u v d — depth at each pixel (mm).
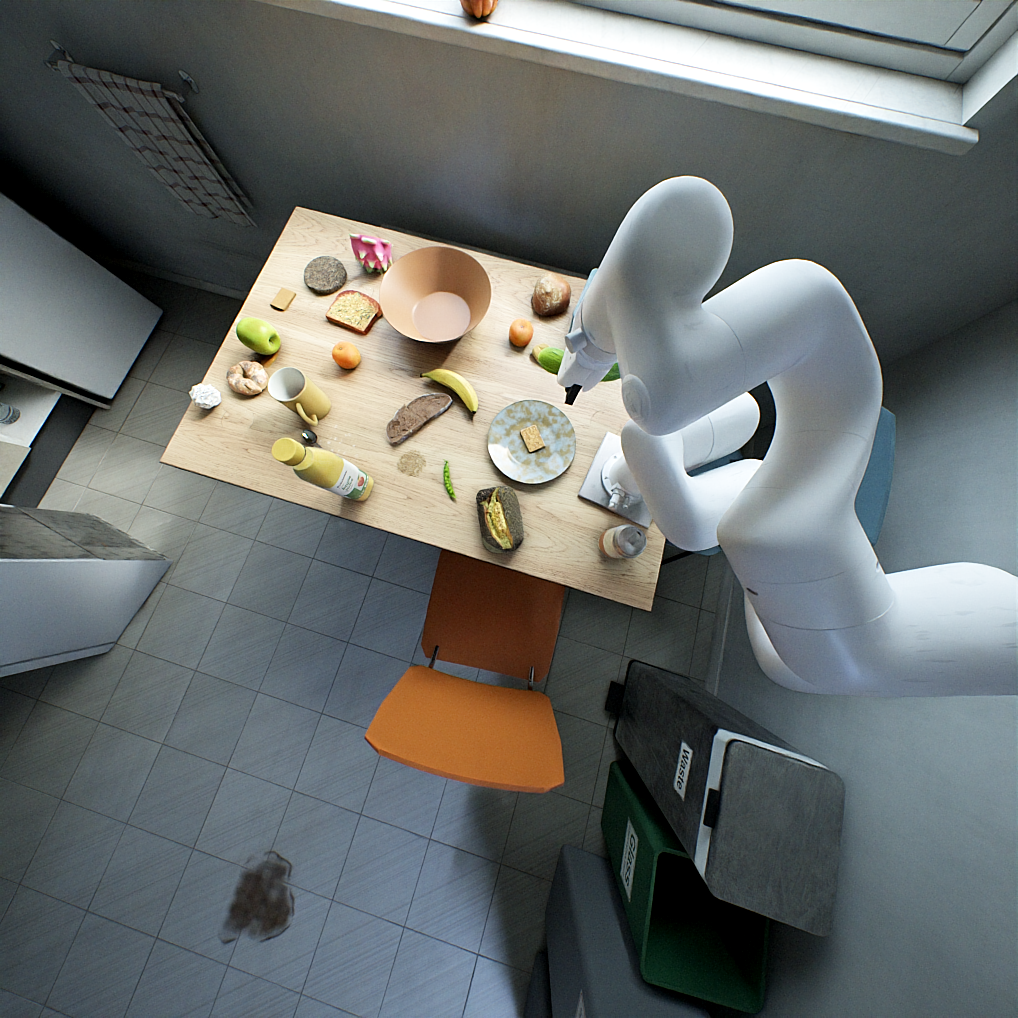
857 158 580
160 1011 1081
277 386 645
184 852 1169
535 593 922
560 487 683
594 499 666
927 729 651
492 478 686
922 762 644
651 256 180
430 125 716
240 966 1106
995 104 488
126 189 1156
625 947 882
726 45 545
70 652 1162
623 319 208
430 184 836
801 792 695
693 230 176
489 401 721
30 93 916
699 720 833
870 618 201
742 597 1236
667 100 580
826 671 223
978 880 541
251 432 703
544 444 689
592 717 1263
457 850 1175
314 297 771
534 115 650
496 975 1105
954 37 496
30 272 1156
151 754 1230
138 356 1561
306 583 1357
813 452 217
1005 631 177
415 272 731
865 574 199
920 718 665
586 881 1047
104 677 1281
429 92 664
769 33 536
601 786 1217
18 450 1276
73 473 1445
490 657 894
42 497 1417
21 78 882
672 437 359
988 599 184
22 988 1091
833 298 182
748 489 258
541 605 917
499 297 774
